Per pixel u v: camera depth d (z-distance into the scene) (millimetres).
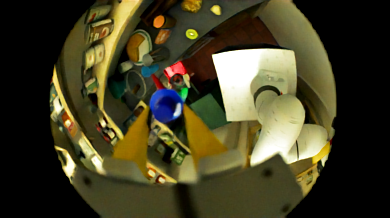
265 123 213
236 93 553
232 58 467
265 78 405
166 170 1085
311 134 139
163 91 114
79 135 528
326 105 221
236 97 565
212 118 1040
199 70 1495
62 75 174
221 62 499
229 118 651
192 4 351
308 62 351
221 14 372
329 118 163
